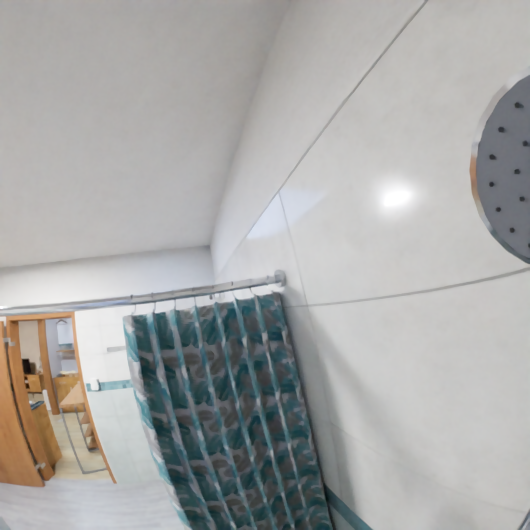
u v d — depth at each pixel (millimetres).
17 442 688
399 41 141
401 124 180
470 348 130
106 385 1453
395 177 204
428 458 140
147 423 308
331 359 353
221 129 776
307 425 410
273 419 444
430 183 165
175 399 392
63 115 445
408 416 186
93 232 1315
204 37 392
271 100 516
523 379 74
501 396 88
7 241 941
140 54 382
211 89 577
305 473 393
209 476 327
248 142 740
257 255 701
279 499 348
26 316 1309
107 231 1372
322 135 315
